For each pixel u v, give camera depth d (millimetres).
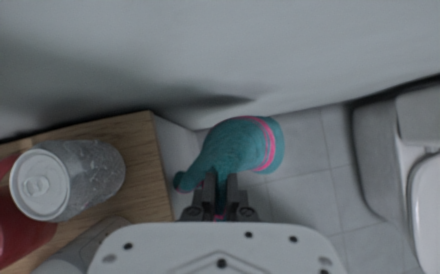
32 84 157
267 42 187
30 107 207
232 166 204
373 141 1050
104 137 311
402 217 868
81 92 211
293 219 1226
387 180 970
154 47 155
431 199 790
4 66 123
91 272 95
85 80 184
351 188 1245
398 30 208
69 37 114
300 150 1216
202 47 171
